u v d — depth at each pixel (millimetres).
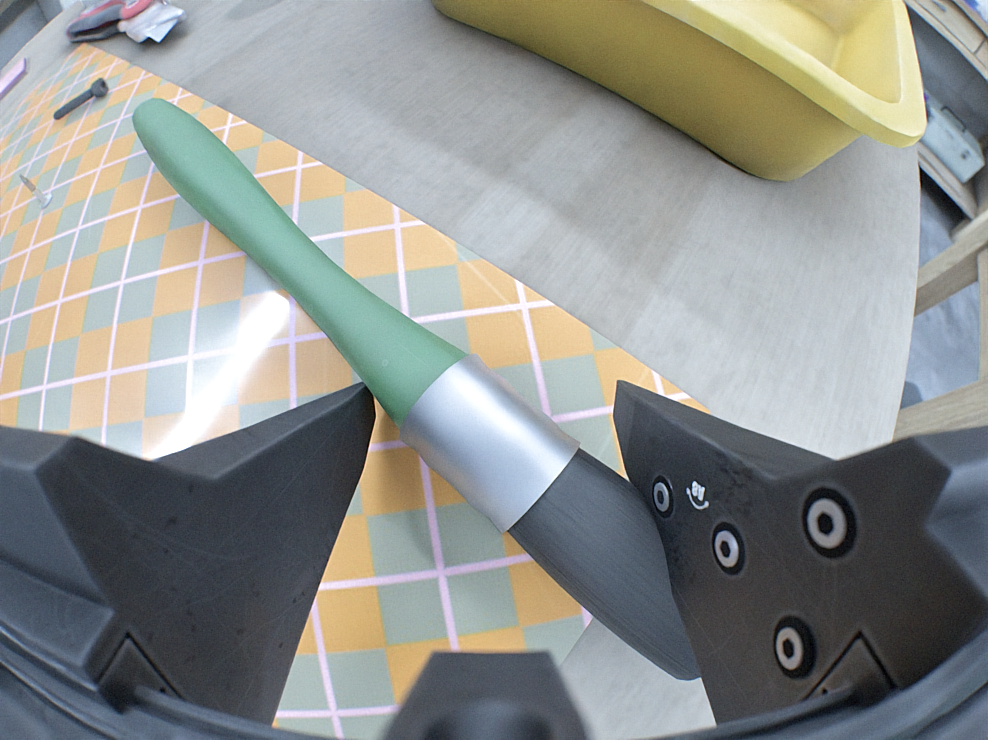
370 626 94
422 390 88
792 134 119
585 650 96
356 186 134
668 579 76
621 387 100
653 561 77
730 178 149
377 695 88
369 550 100
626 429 96
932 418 460
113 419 104
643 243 135
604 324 125
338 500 84
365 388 99
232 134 140
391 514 103
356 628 94
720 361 124
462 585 99
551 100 155
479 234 132
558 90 157
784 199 149
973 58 732
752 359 125
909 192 165
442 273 125
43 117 147
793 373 124
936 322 1177
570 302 126
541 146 146
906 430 506
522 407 90
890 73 110
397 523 103
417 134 144
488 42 166
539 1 135
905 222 156
